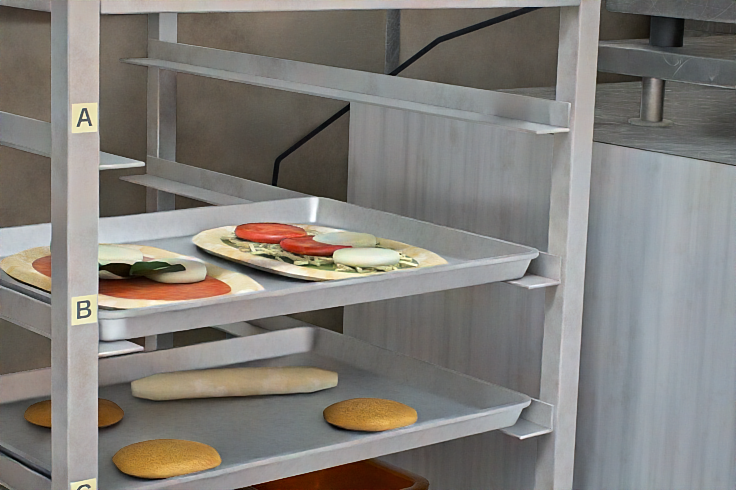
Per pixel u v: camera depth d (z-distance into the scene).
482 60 2.498
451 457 1.792
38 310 1.310
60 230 1.222
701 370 1.525
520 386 1.703
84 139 1.210
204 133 2.215
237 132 2.247
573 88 1.514
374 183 1.844
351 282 1.406
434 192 1.772
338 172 2.365
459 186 1.742
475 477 1.766
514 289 1.696
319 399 1.635
